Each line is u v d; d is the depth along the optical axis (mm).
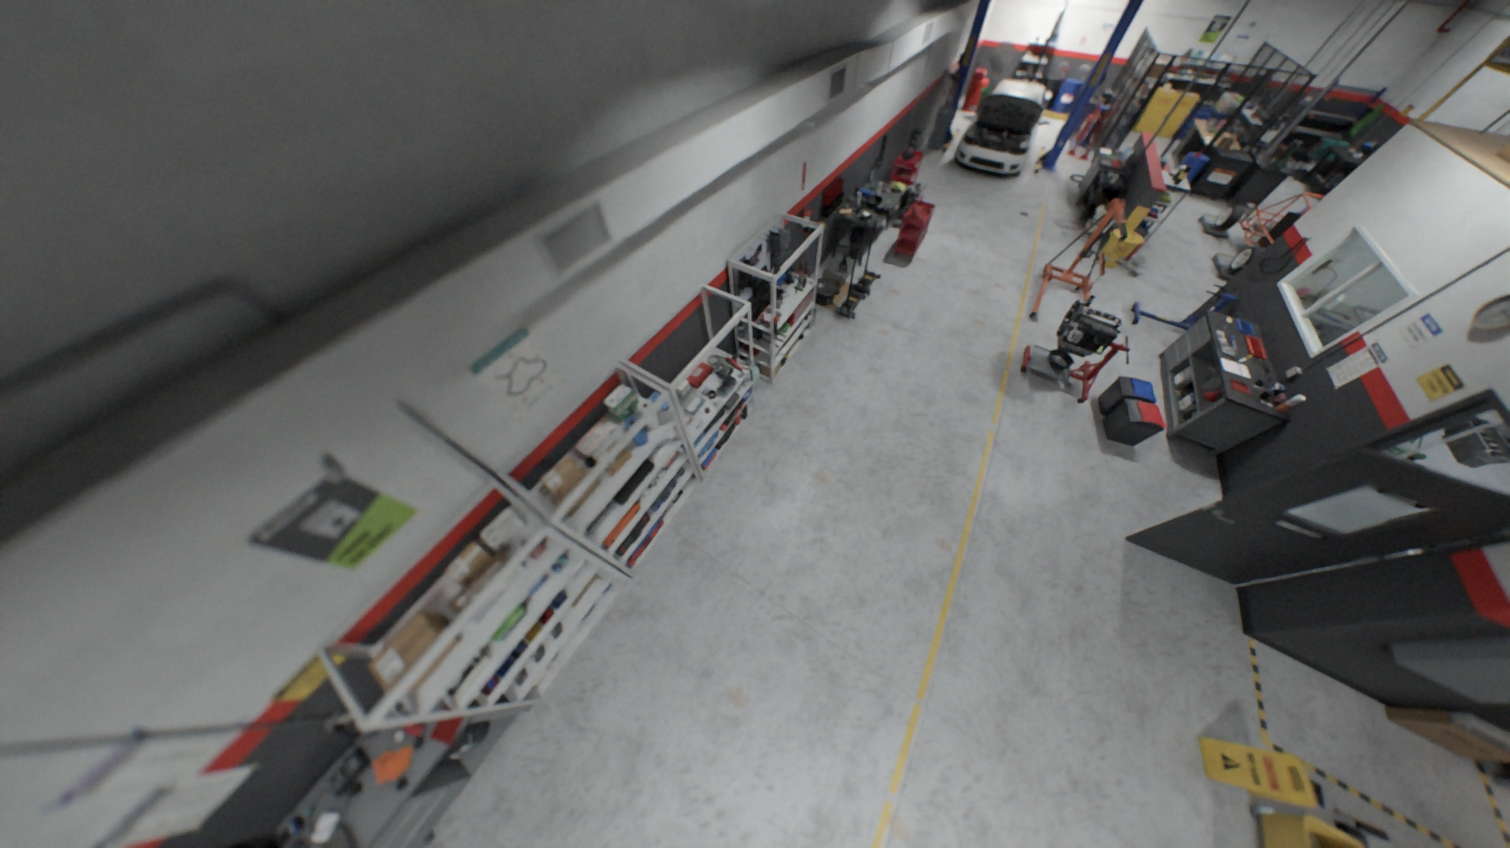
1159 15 9870
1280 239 4826
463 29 1494
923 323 5982
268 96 1142
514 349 2330
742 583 3724
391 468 1954
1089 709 3036
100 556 972
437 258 1594
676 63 2481
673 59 2447
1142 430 4307
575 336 2719
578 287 2567
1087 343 4621
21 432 975
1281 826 2400
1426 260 3104
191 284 1155
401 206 1565
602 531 2983
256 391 1146
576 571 2982
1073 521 4019
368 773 2219
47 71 824
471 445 2327
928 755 2900
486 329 1741
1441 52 7569
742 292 4585
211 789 1727
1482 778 2627
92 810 1370
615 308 2955
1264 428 3924
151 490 1017
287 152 1226
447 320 1574
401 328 1435
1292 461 3554
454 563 2376
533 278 1846
